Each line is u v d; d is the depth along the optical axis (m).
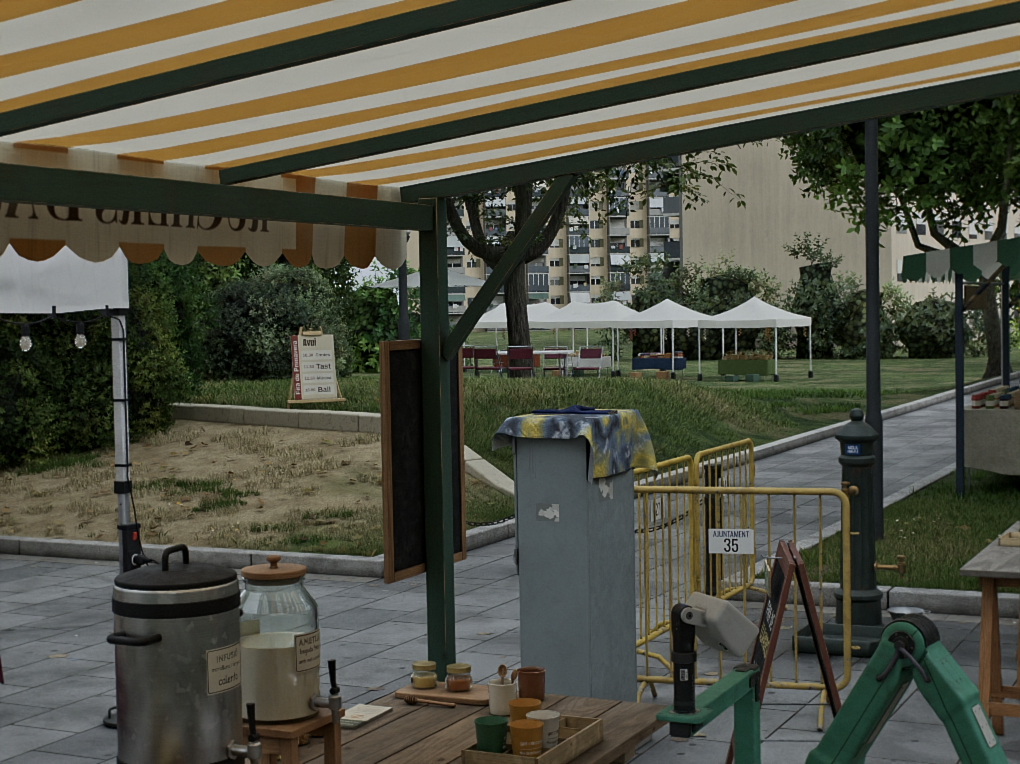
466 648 8.768
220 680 3.055
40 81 2.682
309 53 2.526
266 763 3.571
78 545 12.232
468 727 3.935
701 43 2.927
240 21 2.392
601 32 2.731
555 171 4.334
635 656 6.810
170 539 12.190
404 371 4.461
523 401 17.263
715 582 10.213
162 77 2.650
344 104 3.110
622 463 6.600
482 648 8.759
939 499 13.815
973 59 3.457
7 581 11.269
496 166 4.335
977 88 3.852
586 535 6.347
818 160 37.612
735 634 2.126
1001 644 8.609
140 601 3.012
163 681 3.010
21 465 15.757
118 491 7.237
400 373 4.442
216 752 3.051
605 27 2.702
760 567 10.519
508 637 9.035
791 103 3.778
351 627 9.404
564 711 4.072
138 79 2.671
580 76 3.167
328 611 9.917
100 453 15.923
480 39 2.697
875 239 11.486
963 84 3.865
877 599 8.813
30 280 6.670
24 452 15.446
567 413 6.603
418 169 4.184
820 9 2.761
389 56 2.746
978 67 3.576
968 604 9.396
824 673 6.132
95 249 3.427
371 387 19.833
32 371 15.572
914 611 8.862
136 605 3.013
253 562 11.551
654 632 8.326
